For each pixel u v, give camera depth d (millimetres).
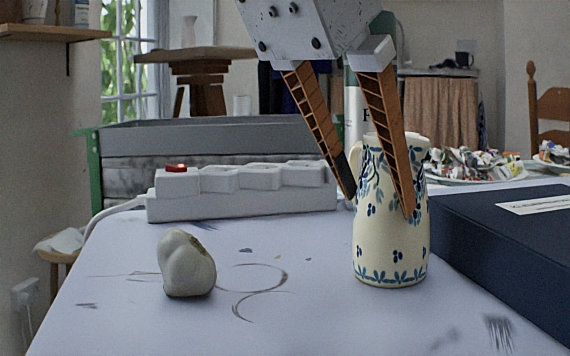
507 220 362
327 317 331
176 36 3412
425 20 3317
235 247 481
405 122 3029
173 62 2100
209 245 488
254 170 587
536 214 373
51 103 1810
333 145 388
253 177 587
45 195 1787
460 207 409
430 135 2948
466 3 3220
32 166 1710
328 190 603
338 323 321
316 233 519
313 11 279
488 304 330
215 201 577
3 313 1539
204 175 578
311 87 369
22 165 1655
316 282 391
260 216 591
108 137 1327
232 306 351
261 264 434
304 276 405
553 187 468
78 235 1582
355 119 584
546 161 1052
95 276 403
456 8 3245
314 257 448
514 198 430
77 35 1689
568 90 1579
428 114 2962
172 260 344
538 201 413
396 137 322
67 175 1922
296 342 299
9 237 1586
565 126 2767
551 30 2728
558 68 2742
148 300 359
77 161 1987
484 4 3184
